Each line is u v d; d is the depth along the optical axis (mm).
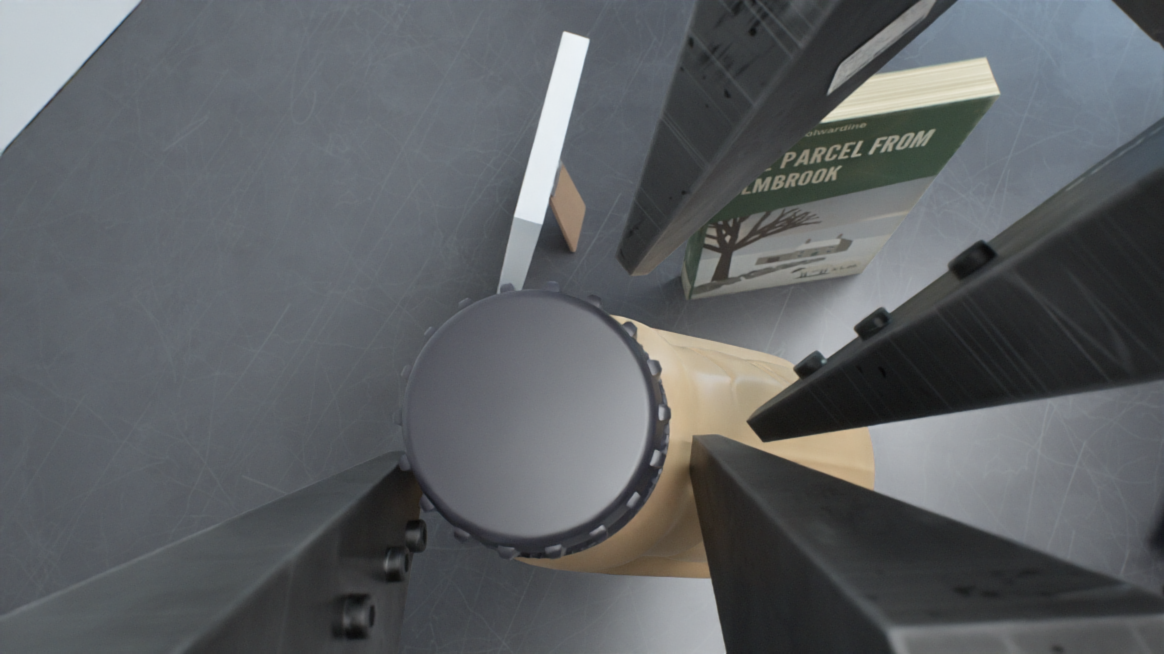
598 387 121
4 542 442
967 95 286
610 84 511
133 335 479
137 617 66
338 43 542
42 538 441
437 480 119
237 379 463
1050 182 462
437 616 409
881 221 383
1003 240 109
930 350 98
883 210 371
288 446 447
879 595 62
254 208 502
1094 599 59
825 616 70
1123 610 56
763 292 454
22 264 503
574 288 465
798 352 440
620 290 462
